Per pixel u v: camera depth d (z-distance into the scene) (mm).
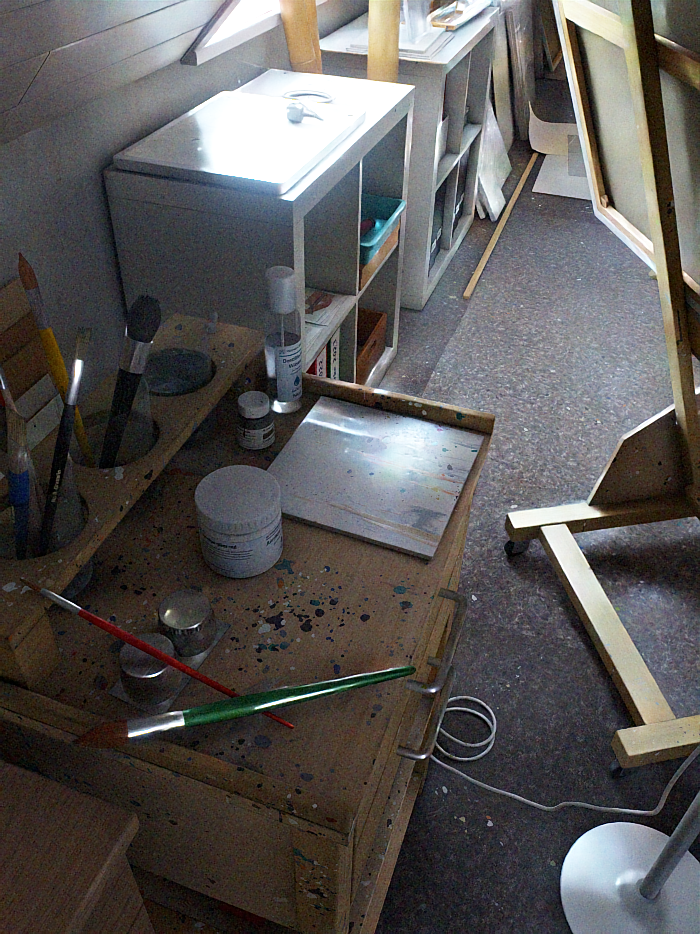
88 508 695
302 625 701
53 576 635
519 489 2012
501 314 2683
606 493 1788
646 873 1273
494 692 1558
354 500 815
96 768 692
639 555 1846
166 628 654
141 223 1545
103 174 1528
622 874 1274
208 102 1756
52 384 1442
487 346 2526
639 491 1807
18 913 543
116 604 714
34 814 596
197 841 717
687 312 1445
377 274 2277
